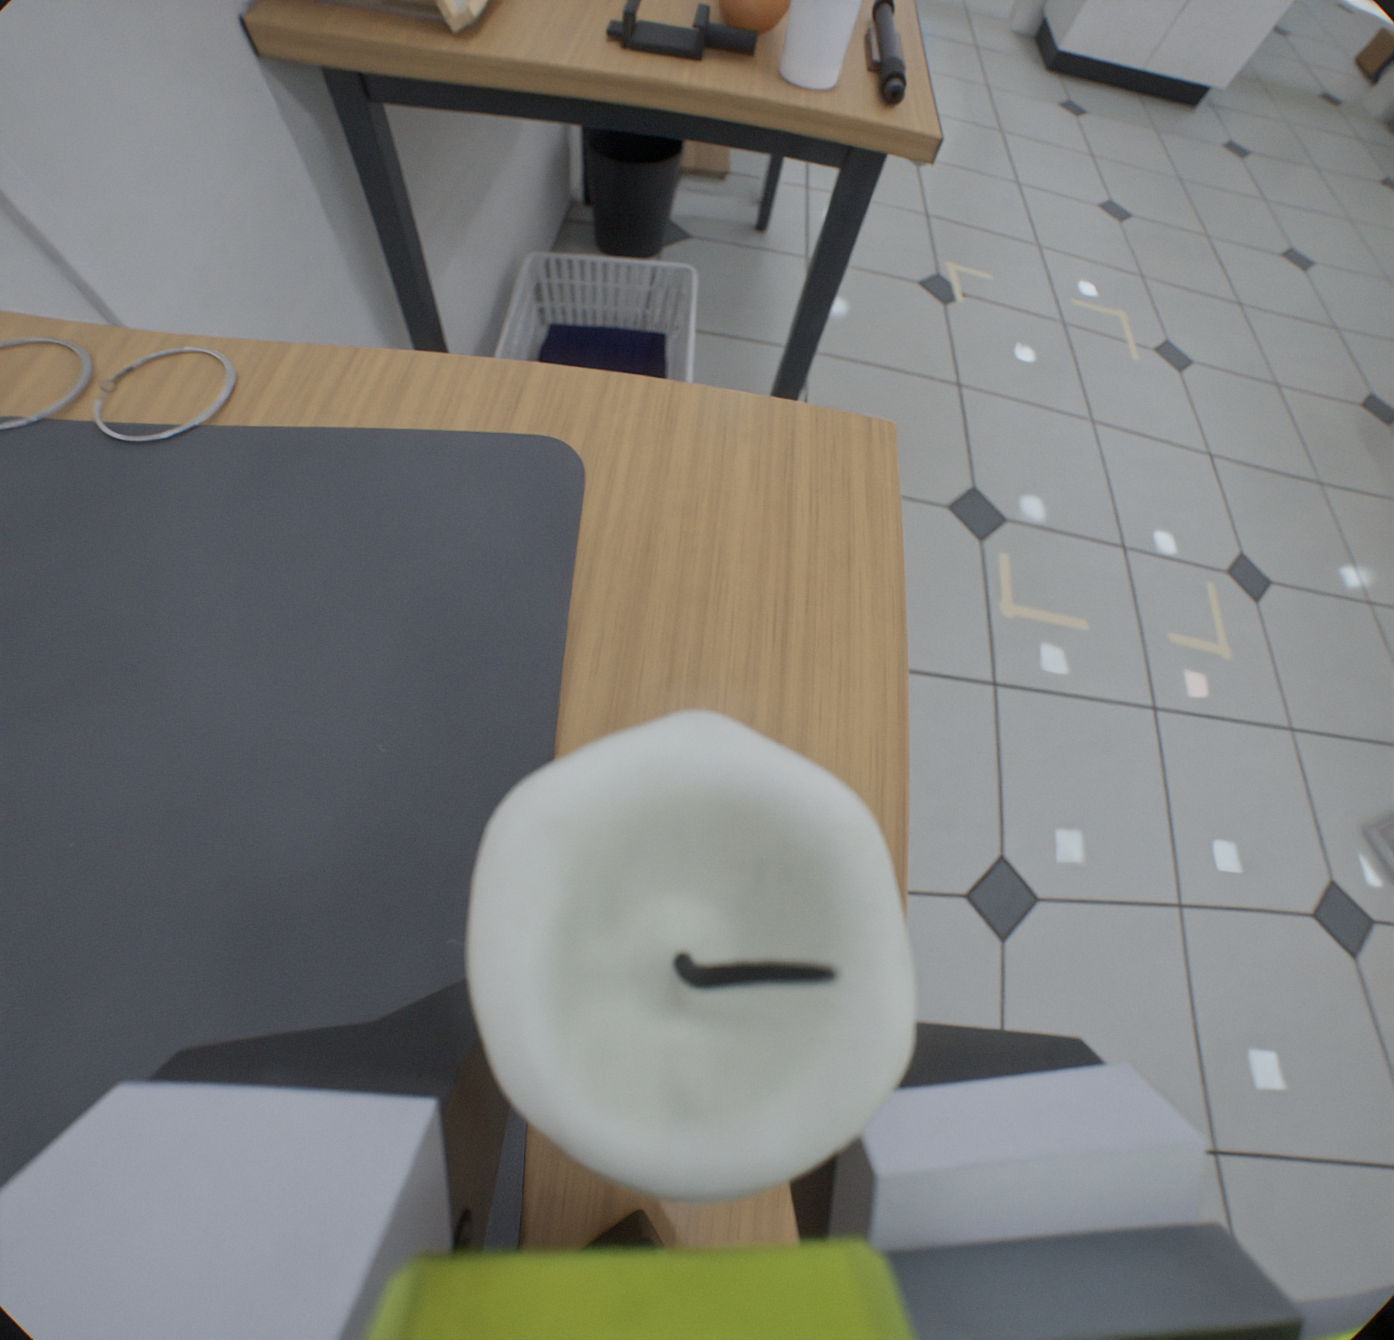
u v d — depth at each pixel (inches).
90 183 13.46
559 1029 2.09
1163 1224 2.22
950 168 75.69
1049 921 39.50
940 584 48.58
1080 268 70.05
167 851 5.77
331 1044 2.85
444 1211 2.41
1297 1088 36.74
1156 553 53.05
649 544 7.89
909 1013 2.15
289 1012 5.39
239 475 7.53
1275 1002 38.76
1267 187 87.28
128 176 14.32
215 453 7.62
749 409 8.93
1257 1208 33.86
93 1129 2.12
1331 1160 35.36
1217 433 61.22
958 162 76.71
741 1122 1.99
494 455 8.02
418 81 18.92
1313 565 55.53
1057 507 53.40
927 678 45.35
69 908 5.45
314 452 7.77
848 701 7.40
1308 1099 36.55
